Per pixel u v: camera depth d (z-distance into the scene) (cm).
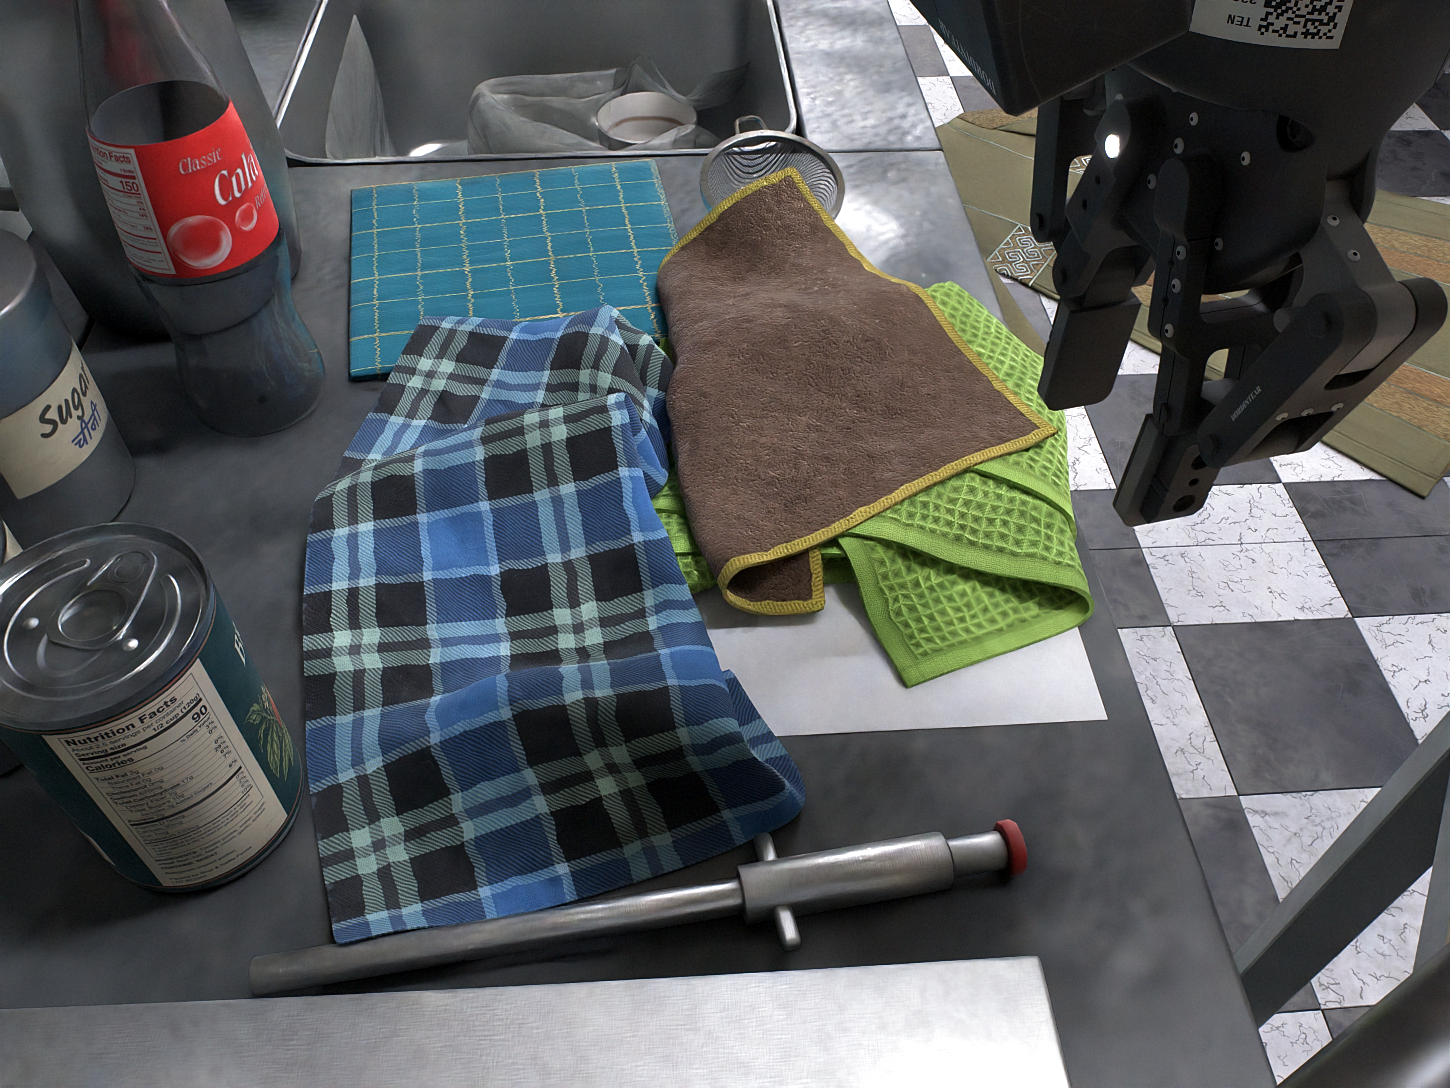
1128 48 16.7
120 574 31.7
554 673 38.9
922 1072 25.2
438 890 35.8
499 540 43.3
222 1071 25.0
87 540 32.5
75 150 46.2
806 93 69.9
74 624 30.6
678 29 90.7
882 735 40.0
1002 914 35.7
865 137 66.6
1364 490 167.2
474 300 55.4
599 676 38.7
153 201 40.5
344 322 54.8
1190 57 22.0
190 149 39.9
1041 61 16.5
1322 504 165.2
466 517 43.7
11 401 39.9
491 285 56.2
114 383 51.8
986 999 26.3
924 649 42.1
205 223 41.6
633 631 42.2
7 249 40.3
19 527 43.1
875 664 41.9
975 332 50.5
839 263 53.8
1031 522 44.1
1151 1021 33.6
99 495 44.9
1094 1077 32.5
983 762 39.3
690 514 44.0
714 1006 26.1
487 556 43.2
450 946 33.5
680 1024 25.8
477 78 92.4
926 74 249.4
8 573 31.5
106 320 53.4
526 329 52.6
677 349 50.1
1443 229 211.4
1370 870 69.0
